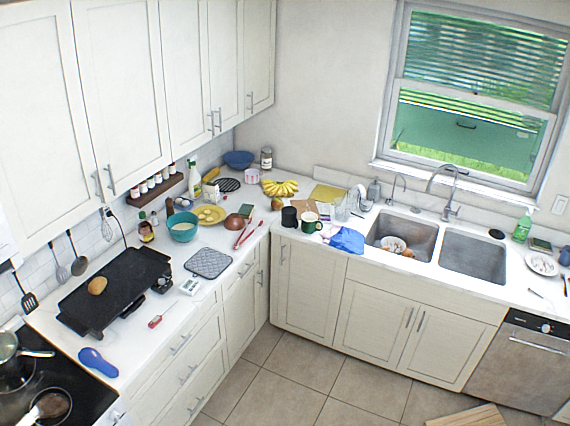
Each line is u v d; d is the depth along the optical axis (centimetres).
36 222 113.7
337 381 228.9
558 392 175.4
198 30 160.2
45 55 100.1
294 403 215.5
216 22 169.5
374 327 214.2
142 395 143.4
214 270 177.3
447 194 219.9
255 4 193.4
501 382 190.7
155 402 155.2
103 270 166.5
